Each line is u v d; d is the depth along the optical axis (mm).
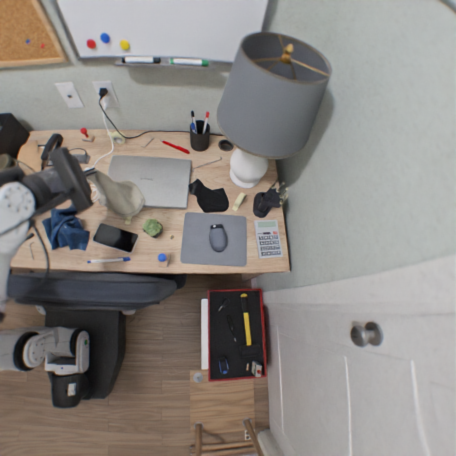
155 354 1172
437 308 278
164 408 1066
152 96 719
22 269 787
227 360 965
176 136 853
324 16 472
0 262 284
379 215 389
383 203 379
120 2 421
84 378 873
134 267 644
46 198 378
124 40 511
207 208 741
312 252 653
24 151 701
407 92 305
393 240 354
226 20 486
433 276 260
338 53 487
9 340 517
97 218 684
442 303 250
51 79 599
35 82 596
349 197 482
